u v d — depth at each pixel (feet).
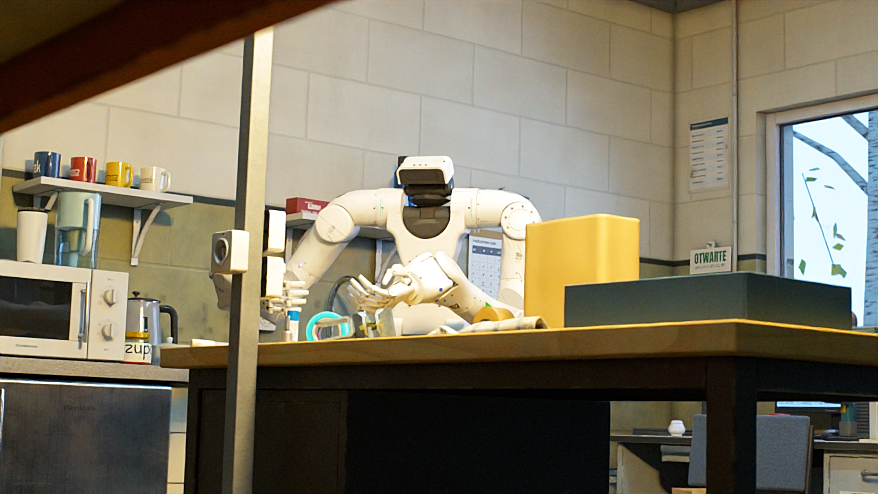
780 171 18.661
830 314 5.860
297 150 15.819
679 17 20.004
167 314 14.619
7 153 13.657
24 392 11.571
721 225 18.990
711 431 5.534
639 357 5.850
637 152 19.343
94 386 11.972
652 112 19.608
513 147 17.894
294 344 7.742
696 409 18.994
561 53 18.581
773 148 18.676
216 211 15.094
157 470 12.277
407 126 16.841
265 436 8.198
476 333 6.520
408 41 16.962
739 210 18.767
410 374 7.123
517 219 10.941
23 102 2.861
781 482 14.505
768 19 18.702
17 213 13.072
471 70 17.558
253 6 2.135
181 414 12.620
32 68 2.842
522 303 10.952
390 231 11.154
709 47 19.492
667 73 19.880
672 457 16.276
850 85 17.539
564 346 6.039
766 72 18.640
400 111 16.794
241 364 7.958
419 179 11.102
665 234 19.561
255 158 8.133
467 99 17.476
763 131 18.787
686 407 19.139
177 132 14.874
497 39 17.880
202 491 8.724
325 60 16.165
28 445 11.552
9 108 2.923
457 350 6.612
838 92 17.676
